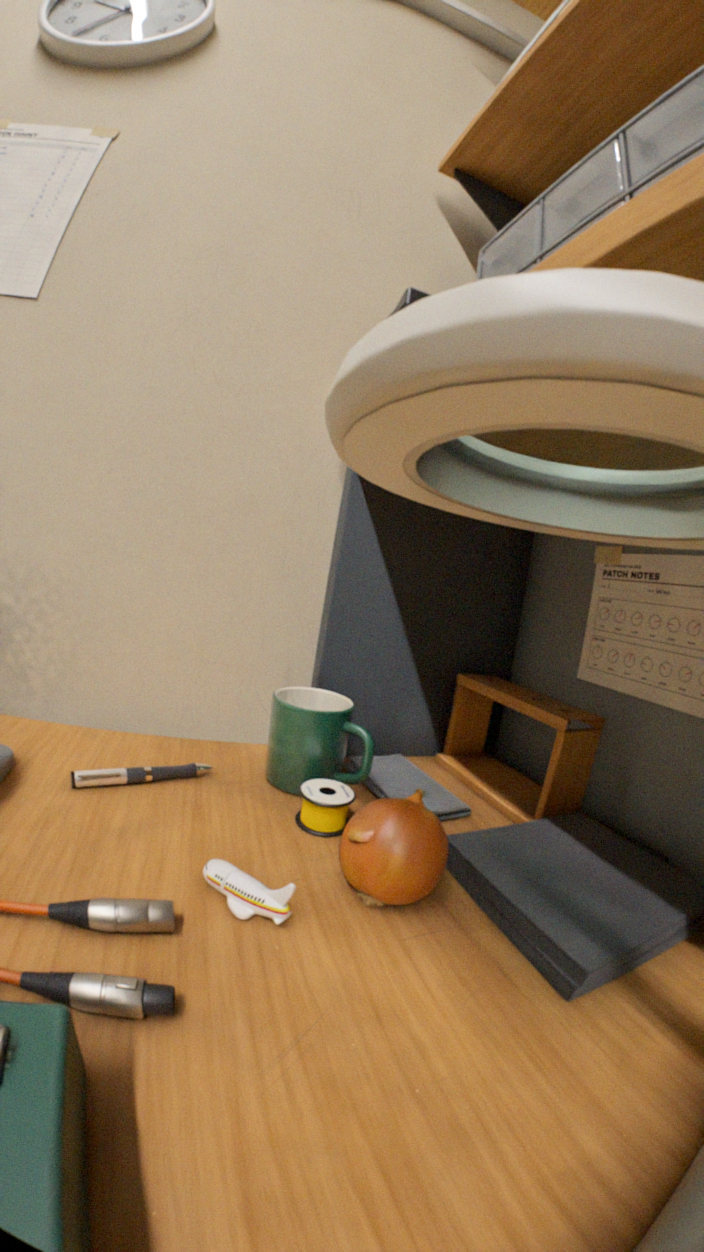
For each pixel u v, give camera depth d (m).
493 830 0.351
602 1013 0.178
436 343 0.072
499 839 0.337
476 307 0.065
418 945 0.235
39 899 0.194
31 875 0.210
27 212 0.378
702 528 0.144
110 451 0.471
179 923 0.216
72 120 0.371
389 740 0.558
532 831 0.354
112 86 0.378
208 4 0.360
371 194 0.547
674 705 0.374
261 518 0.545
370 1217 0.074
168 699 0.522
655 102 0.231
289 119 0.485
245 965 0.197
